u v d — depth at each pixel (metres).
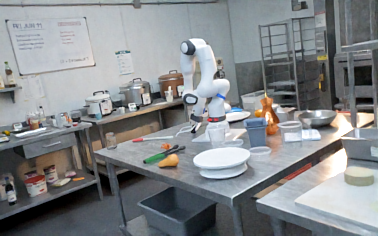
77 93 4.139
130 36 4.572
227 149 1.666
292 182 1.246
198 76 5.202
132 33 4.590
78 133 4.173
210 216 2.244
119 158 2.089
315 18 3.768
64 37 3.995
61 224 3.211
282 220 1.119
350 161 1.366
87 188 4.090
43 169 3.696
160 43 4.896
